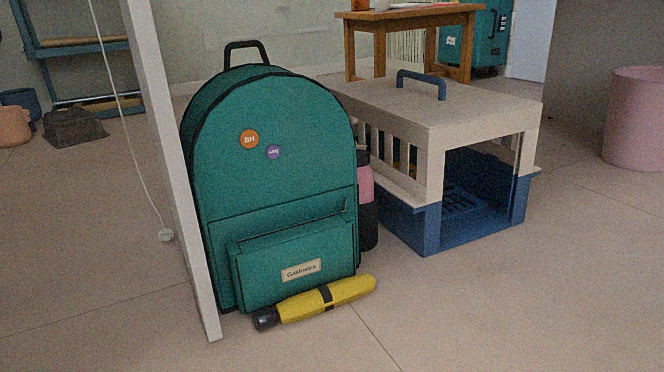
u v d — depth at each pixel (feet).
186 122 2.443
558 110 5.588
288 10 8.796
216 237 2.400
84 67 7.619
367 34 9.759
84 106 6.985
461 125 2.712
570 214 3.467
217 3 8.171
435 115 2.837
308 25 9.091
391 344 2.334
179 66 8.291
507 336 2.337
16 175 5.011
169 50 8.112
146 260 3.224
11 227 3.836
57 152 5.697
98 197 4.312
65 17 7.236
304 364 2.245
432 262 2.989
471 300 2.614
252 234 2.495
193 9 8.031
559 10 5.256
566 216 3.443
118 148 5.698
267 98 2.226
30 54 6.396
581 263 2.880
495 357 2.213
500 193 3.520
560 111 5.564
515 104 2.964
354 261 2.715
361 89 3.669
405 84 3.745
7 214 4.081
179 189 1.987
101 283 2.995
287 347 2.359
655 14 4.334
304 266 2.532
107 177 4.786
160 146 2.084
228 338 2.447
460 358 2.221
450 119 2.737
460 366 2.175
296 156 2.419
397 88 3.622
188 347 2.402
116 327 2.583
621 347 2.224
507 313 2.496
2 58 7.074
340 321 2.517
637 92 3.875
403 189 3.035
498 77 8.277
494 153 3.478
